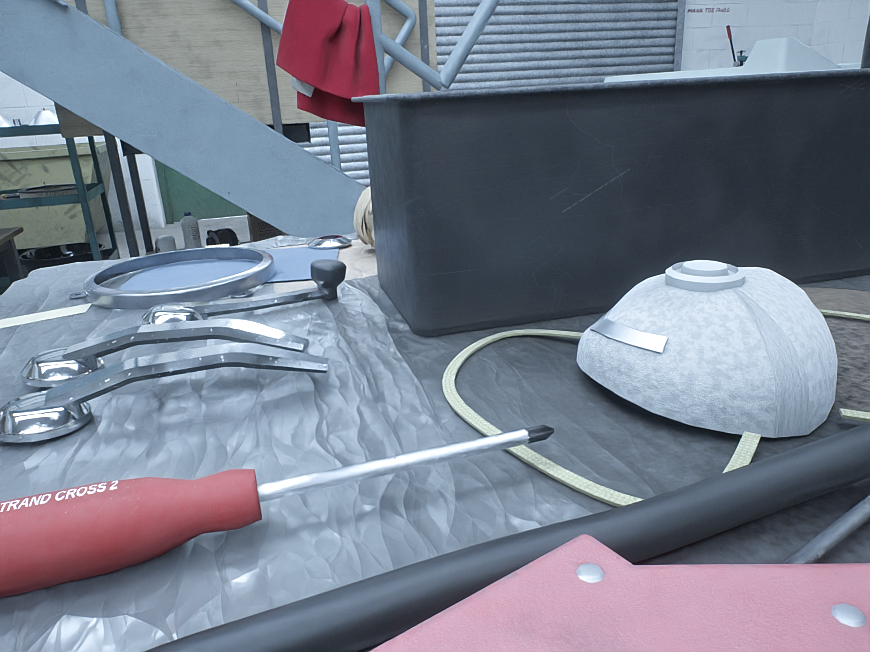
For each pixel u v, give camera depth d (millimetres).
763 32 6385
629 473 245
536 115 366
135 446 286
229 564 209
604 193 392
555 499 232
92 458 278
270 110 3042
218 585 200
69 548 193
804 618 131
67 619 190
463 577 177
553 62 5822
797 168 422
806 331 271
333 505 236
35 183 4310
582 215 393
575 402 302
